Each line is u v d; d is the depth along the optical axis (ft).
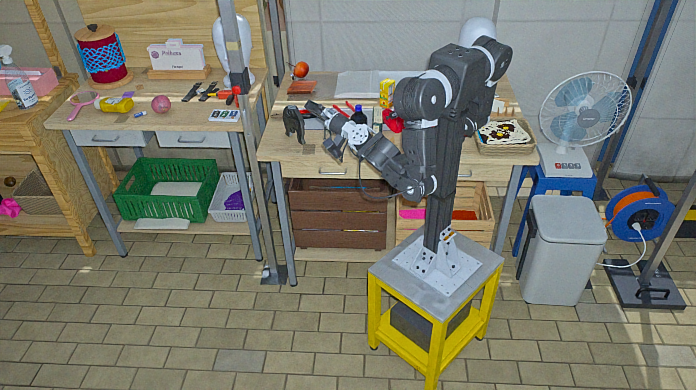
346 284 7.484
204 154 8.945
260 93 7.575
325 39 7.422
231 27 5.116
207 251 8.118
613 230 7.633
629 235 7.677
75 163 7.607
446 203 5.029
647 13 6.898
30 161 8.547
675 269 7.529
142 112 6.416
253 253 8.033
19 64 8.022
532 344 6.604
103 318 7.126
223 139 6.433
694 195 6.118
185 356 6.611
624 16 6.941
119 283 7.625
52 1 7.320
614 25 7.028
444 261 5.402
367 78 7.085
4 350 6.761
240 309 7.201
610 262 7.506
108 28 6.866
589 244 6.765
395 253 5.820
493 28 6.373
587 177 6.910
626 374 6.246
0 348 6.788
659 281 7.200
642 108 7.796
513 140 5.678
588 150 8.378
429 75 3.999
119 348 6.734
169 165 8.256
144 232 7.711
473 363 6.414
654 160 8.350
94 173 8.117
